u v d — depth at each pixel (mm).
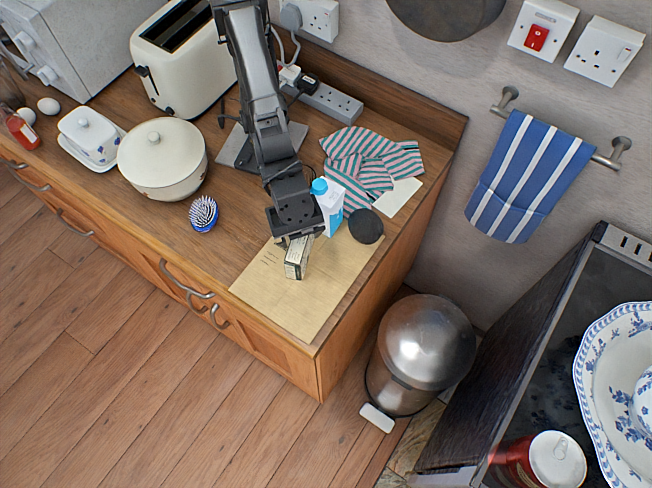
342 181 1119
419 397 1362
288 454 1700
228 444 1715
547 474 737
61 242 2086
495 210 1123
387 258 1130
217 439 1723
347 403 1777
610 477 736
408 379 1233
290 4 1081
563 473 738
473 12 789
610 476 737
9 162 1296
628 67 794
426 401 1456
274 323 978
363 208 1013
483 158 1157
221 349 1871
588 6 758
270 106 754
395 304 1331
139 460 1693
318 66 1222
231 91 1265
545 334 945
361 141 1172
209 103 1214
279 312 984
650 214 997
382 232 1016
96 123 1125
